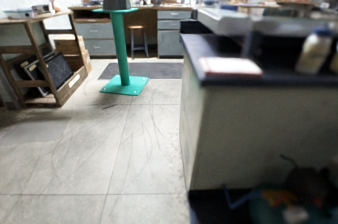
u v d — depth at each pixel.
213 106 0.519
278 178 0.760
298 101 0.515
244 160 0.676
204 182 0.760
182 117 1.026
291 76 0.472
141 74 2.275
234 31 0.581
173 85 2.024
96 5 2.344
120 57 1.775
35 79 1.586
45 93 1.678
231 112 0.534
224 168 0.703
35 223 0.807
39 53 1.322
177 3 2.614
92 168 1.071
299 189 0.502
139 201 0.905
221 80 0.457
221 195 0.831
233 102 0.512
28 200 0.897
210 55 0.617
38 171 1.046
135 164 1.101
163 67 2.493
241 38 0.674
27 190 0.943
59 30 1.883
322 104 0.523
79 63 2.165
